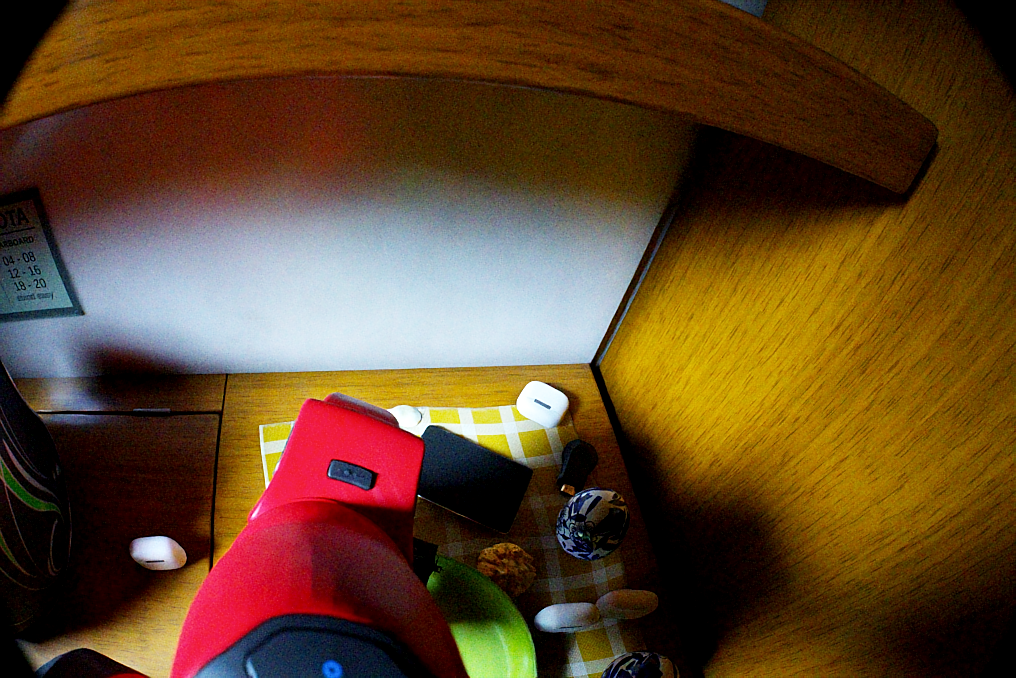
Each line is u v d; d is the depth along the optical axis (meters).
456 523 0.480
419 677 0.091
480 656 0.393
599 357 0.666
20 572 0.223
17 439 0.256
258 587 0.097
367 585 0.111
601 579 0.470
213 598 0.095
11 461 0.239
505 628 0.409
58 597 0.297
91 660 0.115
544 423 0.564
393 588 0.118
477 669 0.385
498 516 0.485
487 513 0.485
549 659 0.408
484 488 0.502
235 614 0.087
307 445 0.219
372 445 0.232
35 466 0.277
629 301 0.591
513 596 0.436
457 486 0.497
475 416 0.564
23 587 0.226
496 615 0.416
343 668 0.085
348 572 0.113
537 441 0.561
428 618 0.114
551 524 0.500
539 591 0.451
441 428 0.545
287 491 0.207
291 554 0.117
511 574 0.429
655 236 0.518
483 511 0.485
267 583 0.099
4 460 0.230
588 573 0.472
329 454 0.222
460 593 0.428
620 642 0.429
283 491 0.206
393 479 0.230
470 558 0.459
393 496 0.227
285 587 0.098
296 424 0.222
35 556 0.250
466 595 0.427
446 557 0.425
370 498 0.222
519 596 0.444
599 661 0.413
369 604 0.102
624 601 0.412
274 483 0.206
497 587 0.416
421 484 0.489
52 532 0.290
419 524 0.470
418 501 0.486
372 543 0.155
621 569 0.480
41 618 0.270
